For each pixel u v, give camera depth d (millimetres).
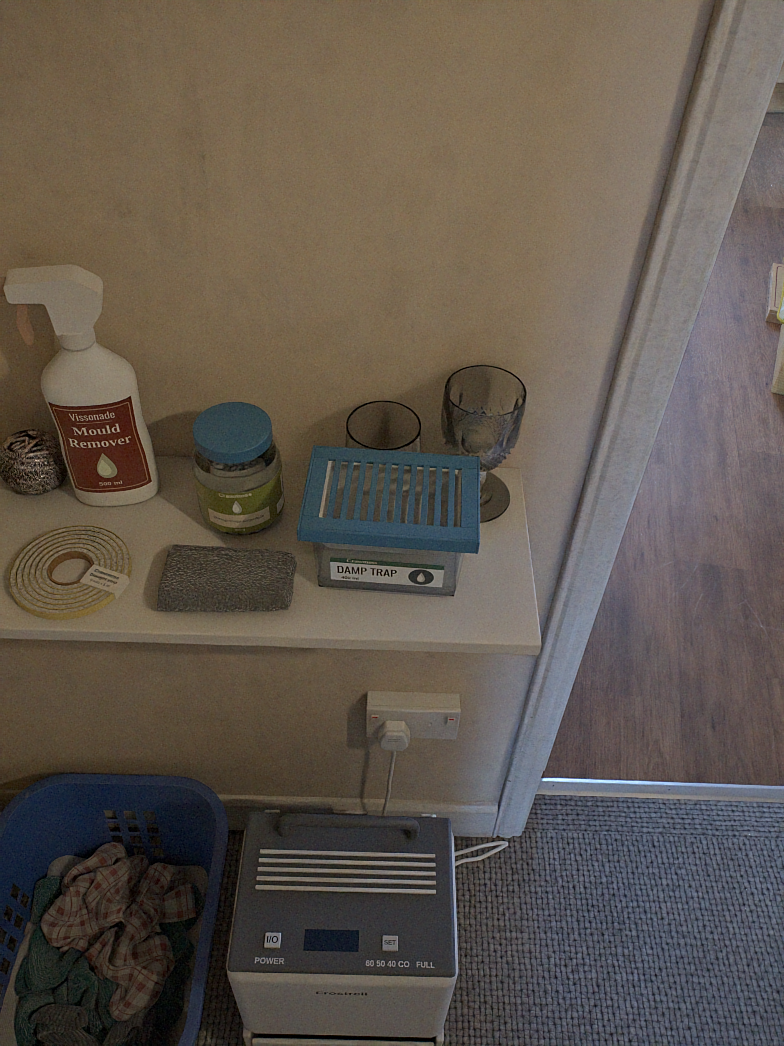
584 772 1833
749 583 2196
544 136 745
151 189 784
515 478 1010
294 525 949
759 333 2931
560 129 740
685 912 1649
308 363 920
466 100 724
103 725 1469
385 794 1638
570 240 814
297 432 990
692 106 712
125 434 892
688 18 679
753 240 3344
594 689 1971
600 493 1034
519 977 1563
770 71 696
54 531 921
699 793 1807
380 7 676
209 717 1446
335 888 1177
